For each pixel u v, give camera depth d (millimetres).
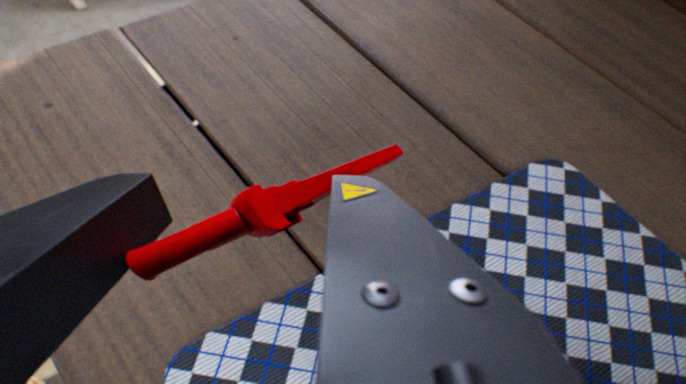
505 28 321
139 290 213
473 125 275
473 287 54
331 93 281
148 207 99
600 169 264
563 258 230
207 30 302
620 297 221
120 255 86
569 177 255
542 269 226
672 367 206
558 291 221
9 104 262
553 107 286
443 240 68
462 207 241
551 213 243
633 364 206
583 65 307
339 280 57
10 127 254
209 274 219
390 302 51
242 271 220
